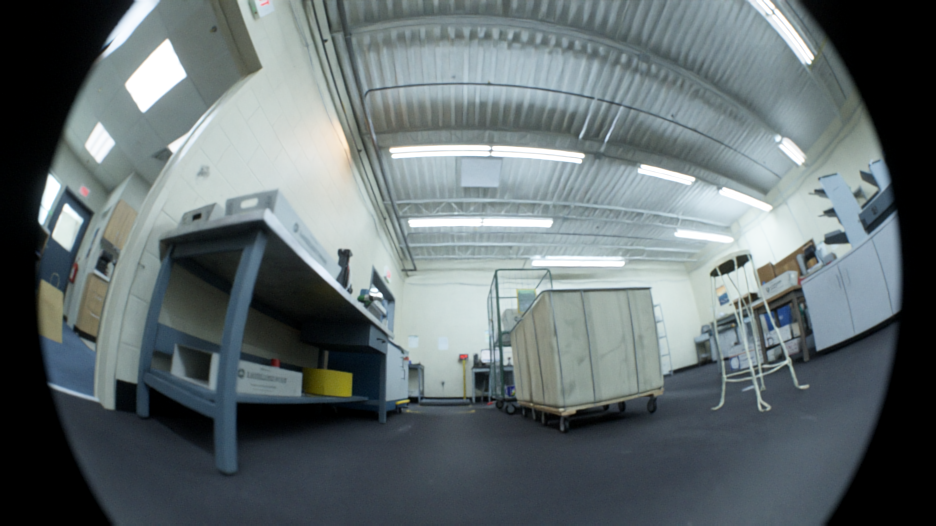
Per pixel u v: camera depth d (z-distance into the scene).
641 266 6.701
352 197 3.041
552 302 1.553
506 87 2.549
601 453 0.821
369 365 2.201
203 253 0.645
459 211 4.846
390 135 3.170
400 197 4.399
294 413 1.635
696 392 1.614
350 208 3.002
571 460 0.812
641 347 1.466
